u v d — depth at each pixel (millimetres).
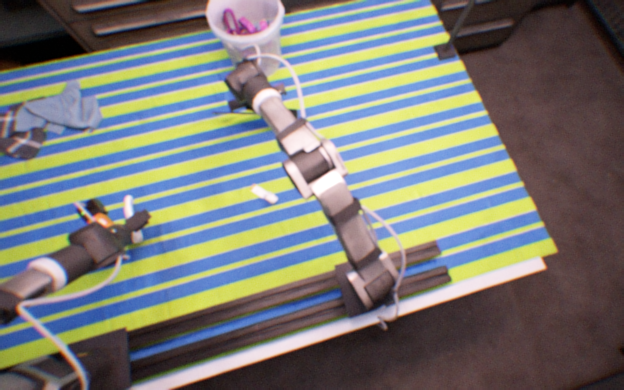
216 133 922
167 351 706
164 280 790
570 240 1733
